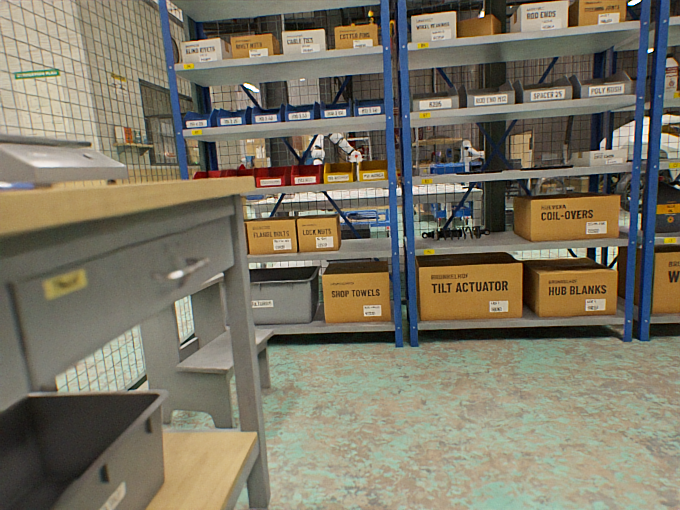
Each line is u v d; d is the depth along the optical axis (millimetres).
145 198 640
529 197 2429
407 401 1834
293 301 2449
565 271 2323
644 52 2037
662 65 2040
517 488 1315
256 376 1217
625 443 1489
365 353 2337
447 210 4122
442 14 2145
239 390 1204
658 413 1646
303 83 16582
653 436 1517
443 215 6817
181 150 2295
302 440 1615
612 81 2253
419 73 16167
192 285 880
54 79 4588
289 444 1596
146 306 712
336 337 2587
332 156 10438
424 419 1697
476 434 1585
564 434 1555
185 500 978
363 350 2377
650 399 1741
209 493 995
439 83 16182
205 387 1706
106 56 4887
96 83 4693
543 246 2232
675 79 2113
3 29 4544
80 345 559
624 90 2088
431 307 2379
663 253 2229
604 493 1277
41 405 1055
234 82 2581
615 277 2270
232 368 1663
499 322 2320
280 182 2306
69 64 4551
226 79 2490
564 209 2241
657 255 2234
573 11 2141
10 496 1002
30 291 486
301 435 1646
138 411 1036
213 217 981
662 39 2021
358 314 2431
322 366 2215
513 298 2333
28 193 433
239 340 1178
